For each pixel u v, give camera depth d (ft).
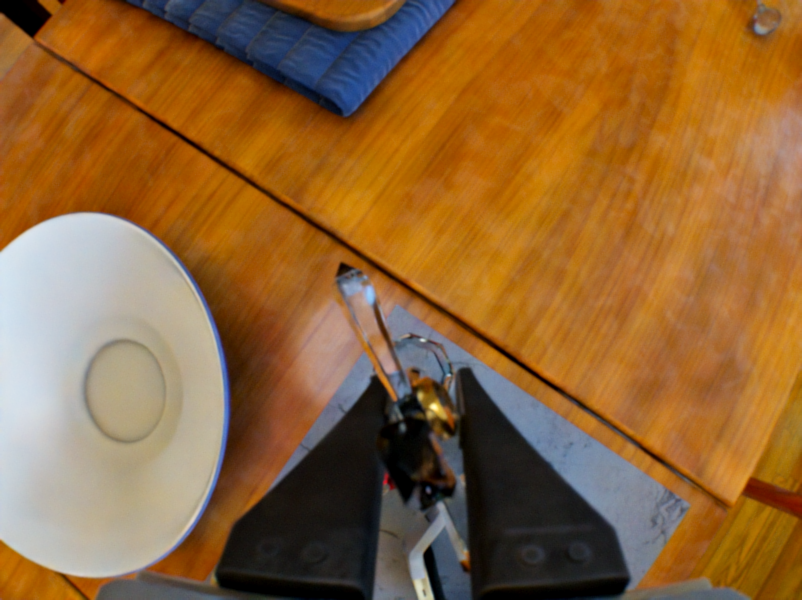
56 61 1.425
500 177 1.276
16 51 4.348
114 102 1.376
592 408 1.184
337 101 1.223
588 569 0.235
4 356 1.086
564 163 1.276
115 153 1.346
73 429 1.159
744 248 1.222
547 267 1.236
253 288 1.263
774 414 1.147
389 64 1.264
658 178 1.261
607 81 1.312
